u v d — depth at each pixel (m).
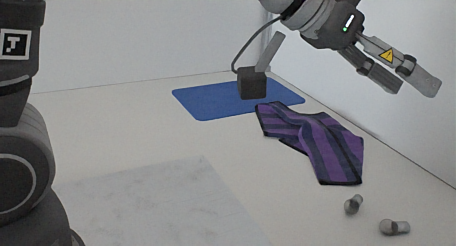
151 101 0.961
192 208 0.604
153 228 0.561
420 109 0.747
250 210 0.621
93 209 0.591
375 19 0.823
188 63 1.115
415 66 0.340
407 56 0.339
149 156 0.743
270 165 0.737
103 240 0.536
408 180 0.716
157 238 0.545
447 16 0.681
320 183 0.688
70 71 0.987
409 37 0.754
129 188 0.639
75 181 0.649
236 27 1.139
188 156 0.750
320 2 0.332
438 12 0.696
